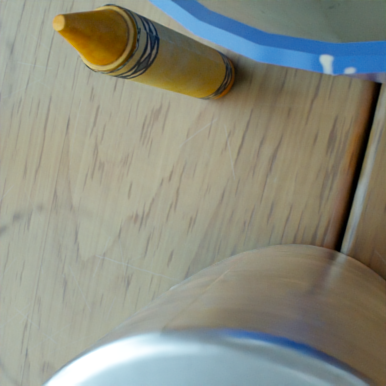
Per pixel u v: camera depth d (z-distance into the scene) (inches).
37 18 8.61
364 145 7.11
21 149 8.80
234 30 3.09
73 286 8.50
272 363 3.28
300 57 2.95
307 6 6.12
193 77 6.35
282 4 5.35
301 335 3.48
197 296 4.29
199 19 3.16
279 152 7.18
